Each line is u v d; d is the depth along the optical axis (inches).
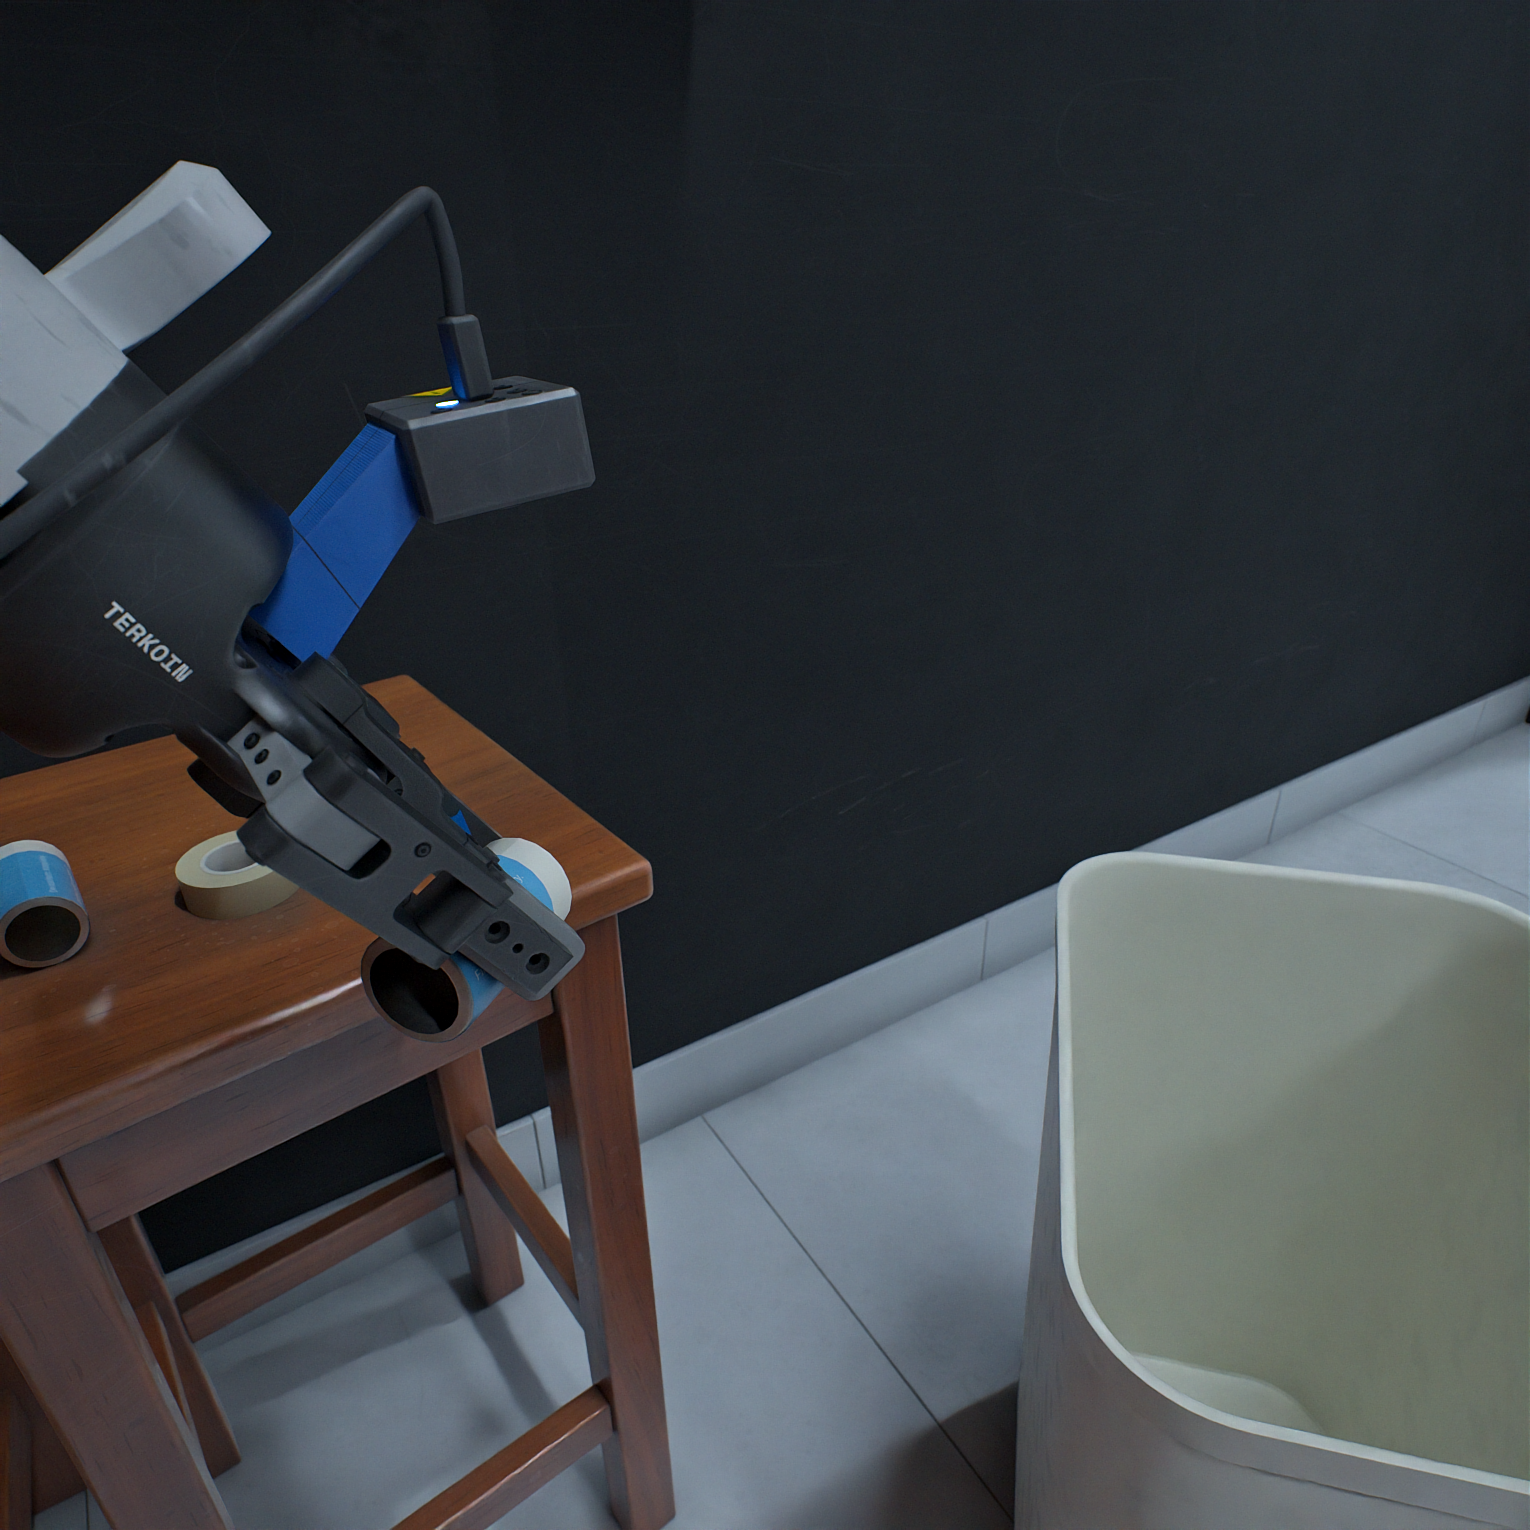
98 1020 16.34
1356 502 54.85
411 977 11.68
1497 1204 24.81
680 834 38.97
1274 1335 32.80
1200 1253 32.21
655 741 36.69
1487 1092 25.79
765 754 39.67
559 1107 23.04
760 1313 37.15
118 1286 18.06
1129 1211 32.20
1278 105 40.71
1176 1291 33.07
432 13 24.85
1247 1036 28.69
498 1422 33.92
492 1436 33.54
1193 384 44.42
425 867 8.67
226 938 18.17
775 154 30.70
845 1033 48.55
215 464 8.48
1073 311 39.23
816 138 31.18
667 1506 30.75
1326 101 42.04
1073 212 37.40
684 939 41.21
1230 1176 30.75
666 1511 30.82
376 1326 36.96
